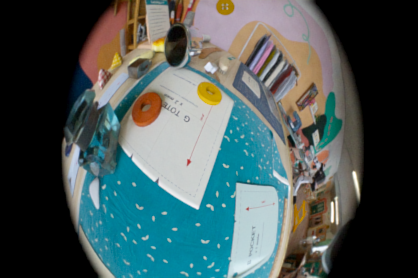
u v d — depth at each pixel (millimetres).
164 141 110
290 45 508
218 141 146
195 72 197
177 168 106
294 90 1010
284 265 621
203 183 113
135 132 93
